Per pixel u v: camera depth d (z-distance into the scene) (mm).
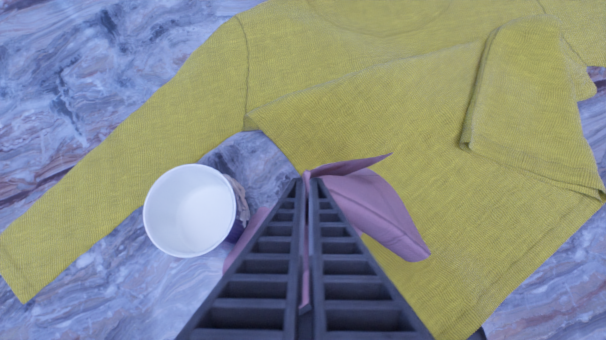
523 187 364
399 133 373
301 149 379
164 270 359
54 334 347
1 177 391
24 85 420
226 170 383
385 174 373
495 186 365
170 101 404
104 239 369
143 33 432
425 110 373
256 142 390
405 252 177
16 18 446
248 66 399
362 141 370
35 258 364
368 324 73
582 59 398
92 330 347
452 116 376
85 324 348
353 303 73
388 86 367
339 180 165
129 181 381
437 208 361
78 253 364
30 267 362
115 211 373
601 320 331
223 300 74
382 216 159
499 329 333
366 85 365
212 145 388
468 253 347
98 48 429
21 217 376
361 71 372
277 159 384
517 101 372
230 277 81
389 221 160
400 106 367
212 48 407
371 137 369
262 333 65
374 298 81
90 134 400
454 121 377
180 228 362
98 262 363
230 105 394
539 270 345
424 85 376
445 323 322
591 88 380
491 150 371
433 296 328
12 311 354
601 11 413
